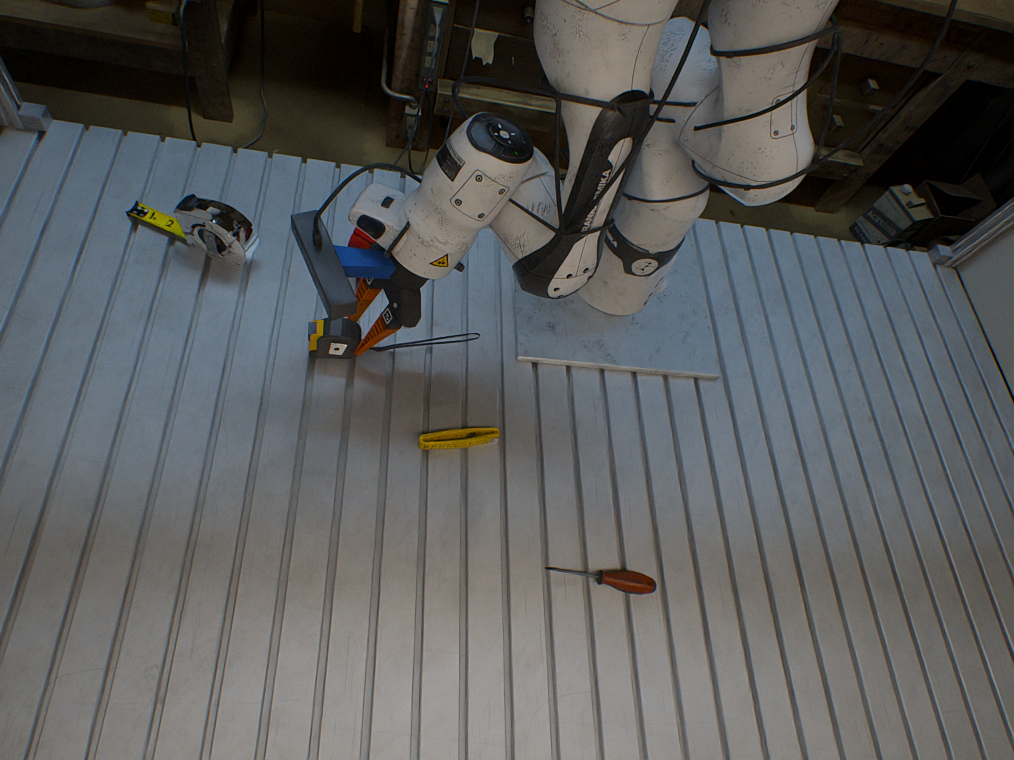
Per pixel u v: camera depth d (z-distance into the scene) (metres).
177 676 0.668
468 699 0.721
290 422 0.822
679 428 0.955
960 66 2.059
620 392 0.960
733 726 0.773
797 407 1.025
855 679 0.836
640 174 0.825
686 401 0.981
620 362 0.970
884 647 0.873
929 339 1.170
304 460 0.804
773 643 0.833
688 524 0.895
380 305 0.934
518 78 2.086
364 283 0.822
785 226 2.556
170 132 2.073
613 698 0.757
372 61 2.449
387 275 0.742
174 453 0.771
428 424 0.873
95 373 0.794
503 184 0.635
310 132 2.211
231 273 0.903
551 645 0.776
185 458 0.772
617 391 0.960
